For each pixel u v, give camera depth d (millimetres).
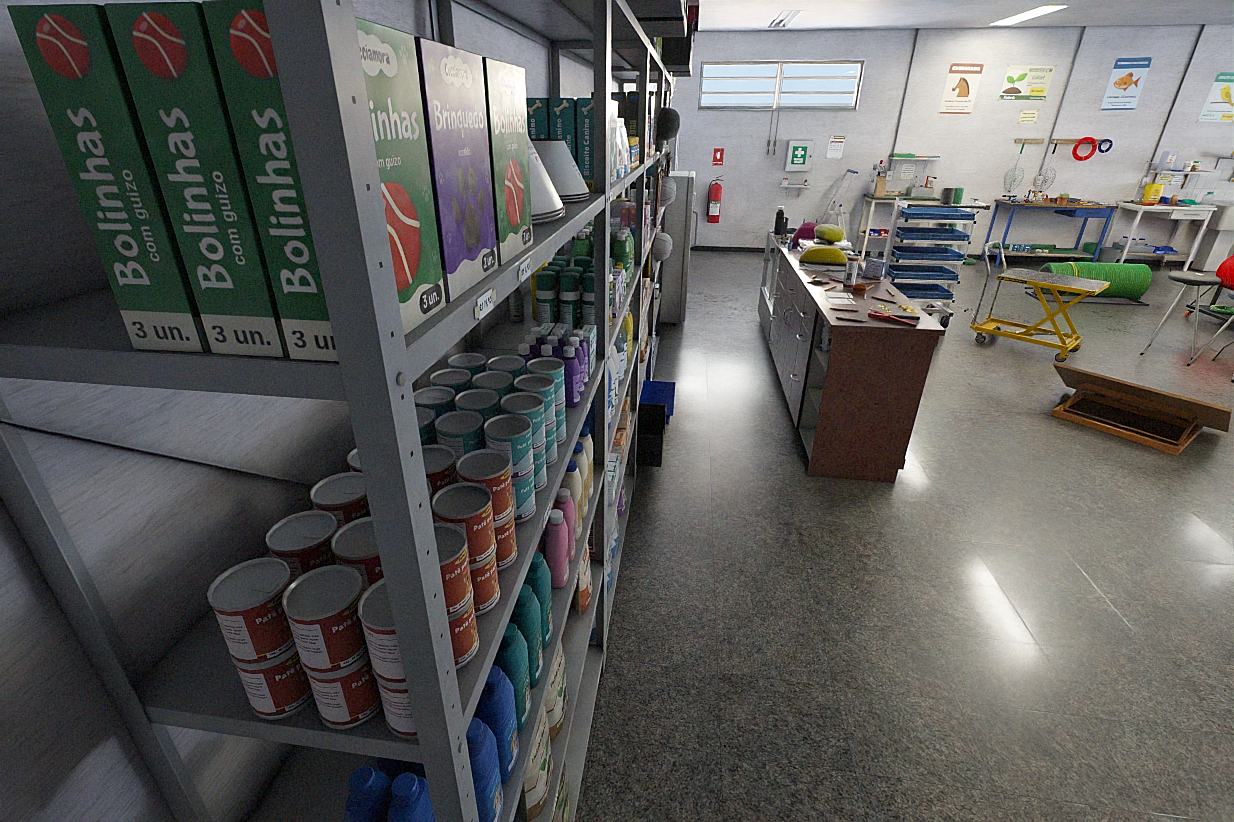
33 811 579
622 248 2233
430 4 1302
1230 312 5900
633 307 2761
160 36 346
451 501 731
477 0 1542
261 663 599
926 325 2951
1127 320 6056
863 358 3013
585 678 2013
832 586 2559
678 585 2560
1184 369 4850
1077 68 7585
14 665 553
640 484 3272
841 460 3284
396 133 443
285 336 422
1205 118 7623
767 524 2951
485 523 725
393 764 797
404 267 469
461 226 580
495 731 871
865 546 2802
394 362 427
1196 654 2240
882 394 3083
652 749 1890
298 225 384
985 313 6256
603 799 1750
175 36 345
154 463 688
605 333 1575
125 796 679
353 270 385
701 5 6214
